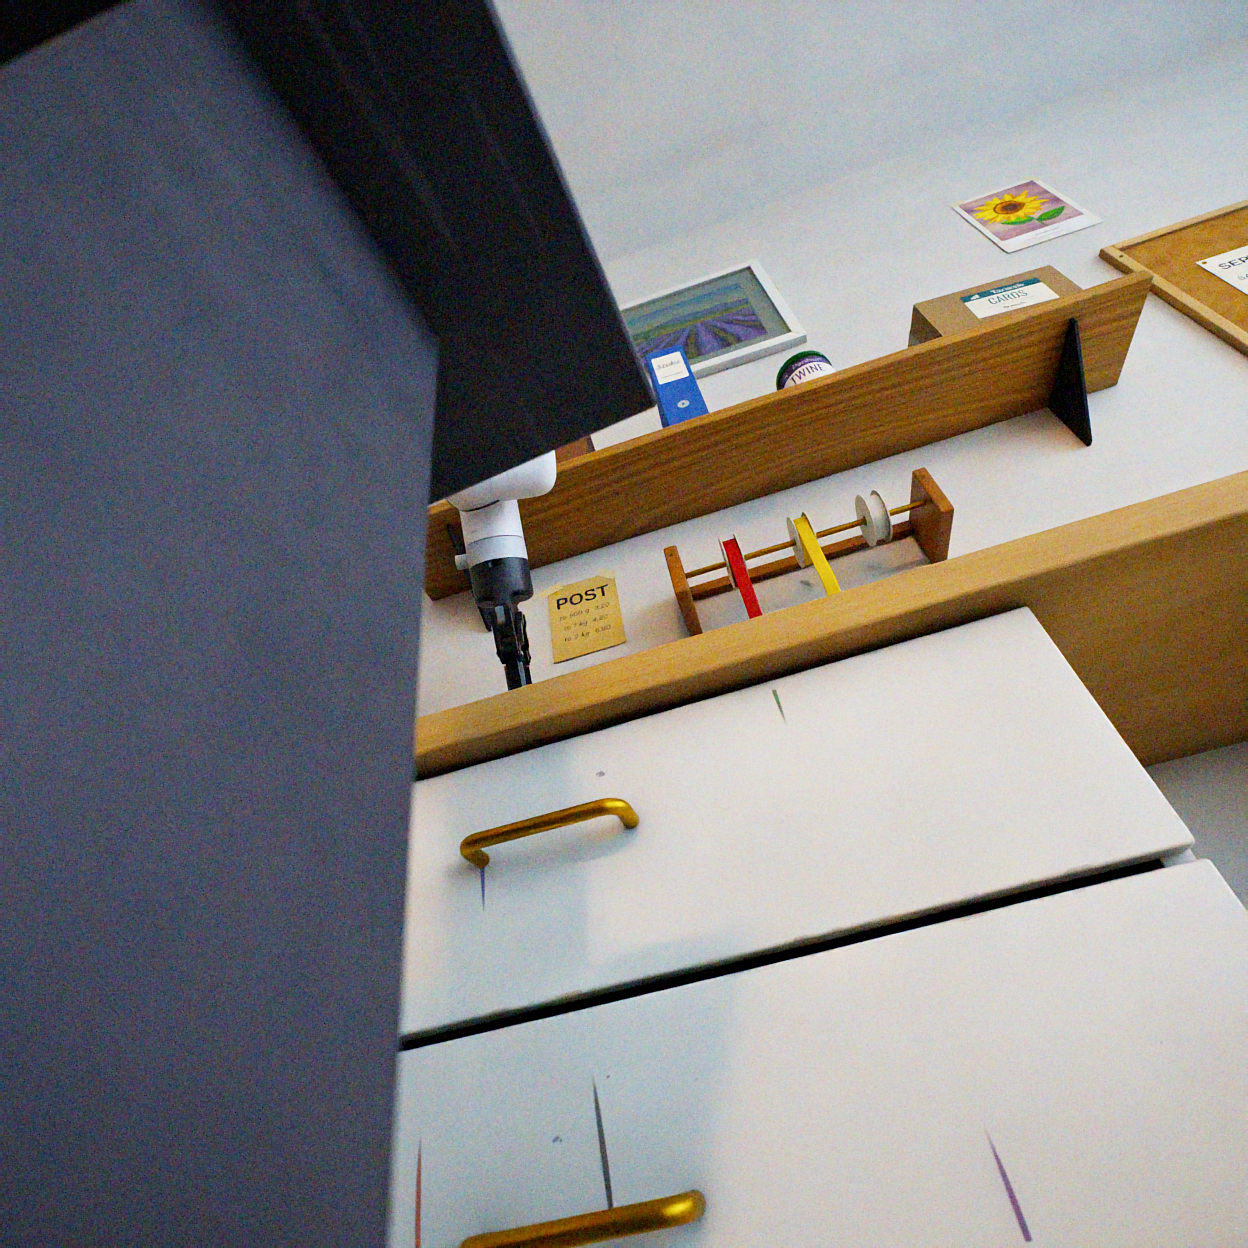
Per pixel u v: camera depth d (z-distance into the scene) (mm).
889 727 448
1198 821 734
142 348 95
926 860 393
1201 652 585
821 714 467
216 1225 63
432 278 212
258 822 85
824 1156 327
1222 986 324
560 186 198
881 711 456
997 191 1668
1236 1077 304
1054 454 1126
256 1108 71
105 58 110
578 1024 391
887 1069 340
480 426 255
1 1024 54
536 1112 370
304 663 104
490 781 507
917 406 1145
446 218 200
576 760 498
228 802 82
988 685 447
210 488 98
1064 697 428
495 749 520
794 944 392
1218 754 768
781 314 1556
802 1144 332
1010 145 1791
